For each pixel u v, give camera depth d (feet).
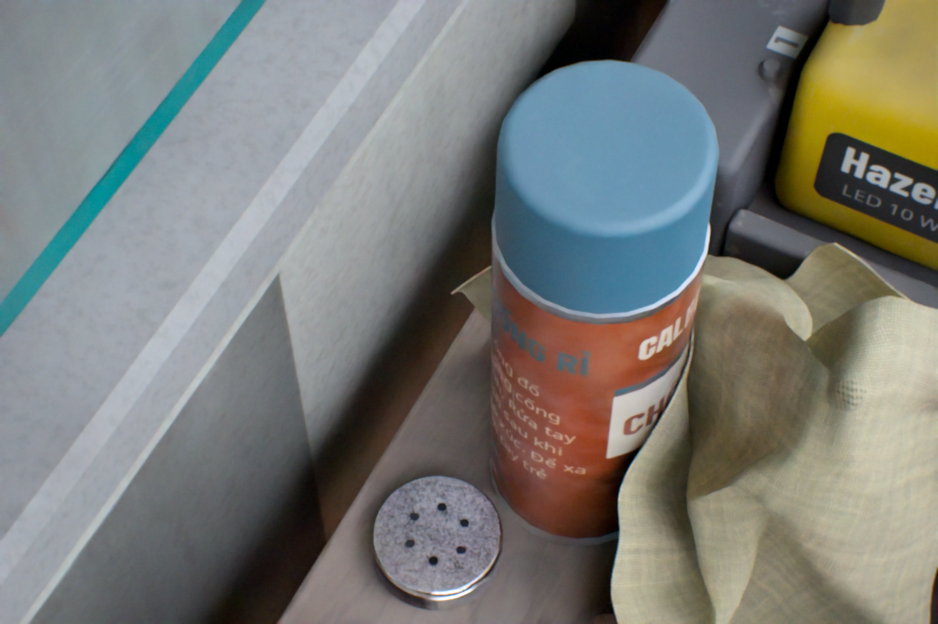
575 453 1.954
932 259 2.246
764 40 2.235
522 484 2.076
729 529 1.867
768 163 2.328
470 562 2.093
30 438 1.867
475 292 2.101
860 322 1.696
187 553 2.261
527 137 1.656
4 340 1.930
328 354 2.441
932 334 1.696
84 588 2.011
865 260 2.186
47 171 1.423
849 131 2.135
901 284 2.166
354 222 2.320
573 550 2.151
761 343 1.827
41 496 1.836
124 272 1.975
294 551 2.669
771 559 1.937
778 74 2.196
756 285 2.095
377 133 2.263
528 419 1.937
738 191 2.198
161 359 1.935
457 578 2.082
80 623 2.042
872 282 2.140
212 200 2.026
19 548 1.817
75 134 1.439
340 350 2.480
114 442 1.905
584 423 1.894
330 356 2.452
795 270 2.215
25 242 1.438
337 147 2.139
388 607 2.115
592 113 1.670
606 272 1.654
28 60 1.334
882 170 2.158
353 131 2.166
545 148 1.649
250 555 2.490
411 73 2.301
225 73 2.124
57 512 1.849
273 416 2.342
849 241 2.319
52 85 1.378
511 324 1.813
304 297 2.265
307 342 2.344
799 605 1.950
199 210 2.019
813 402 1.705
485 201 2.830
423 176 2.499
